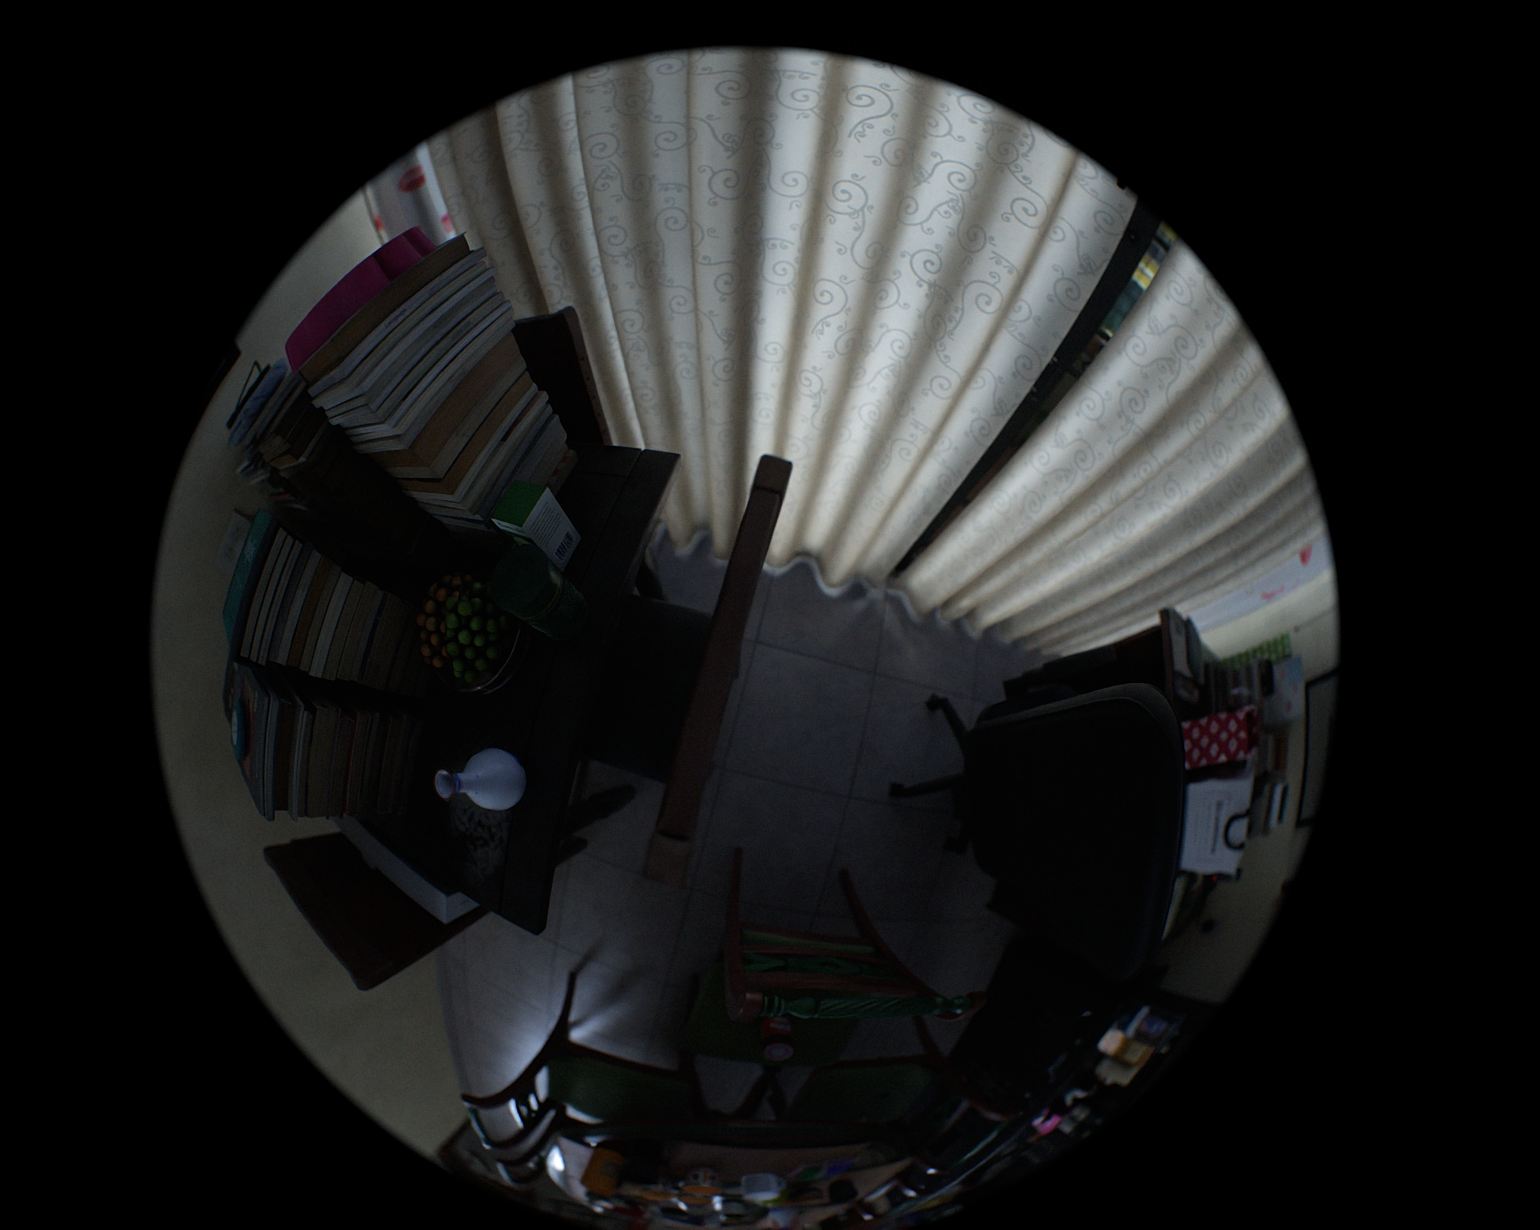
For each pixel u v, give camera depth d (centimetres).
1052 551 74.0
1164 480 38.2
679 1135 27.9
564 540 47.6
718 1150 25.4
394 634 36.7
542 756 44.1
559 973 97.2
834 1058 56.8
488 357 27.9
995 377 46.6
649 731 72.4
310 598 20.6
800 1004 34.4
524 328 41.6
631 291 42.3
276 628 16.0
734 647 27.5
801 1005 34.2
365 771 31.4
